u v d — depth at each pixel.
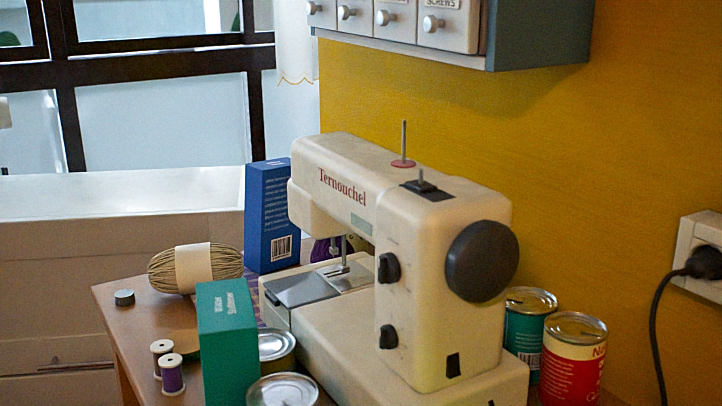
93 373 1.588
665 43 0.772
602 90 0.860
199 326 0.701
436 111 1.174
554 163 0.955
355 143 0.919
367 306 0.934
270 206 1.158
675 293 0.820
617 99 0.843
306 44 2.479
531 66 0.821
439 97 1.159
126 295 1.098
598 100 0.869
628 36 0.813
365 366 0.798
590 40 0.859
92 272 1.510
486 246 0.668
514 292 0.908
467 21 0.788
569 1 0.821
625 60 0.823
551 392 0.823
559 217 0.965
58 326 1.543
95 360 1.577
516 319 0.860
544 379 0.831
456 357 0.737
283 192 1.171
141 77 2.358
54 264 1.492
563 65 0.909
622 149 0.850
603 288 0.917
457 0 0.793
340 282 1.000
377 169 0.807
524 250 1.041
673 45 0.764
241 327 0.698
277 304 0.951
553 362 0.811
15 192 1.622
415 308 0.710
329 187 0.868
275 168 1.144
